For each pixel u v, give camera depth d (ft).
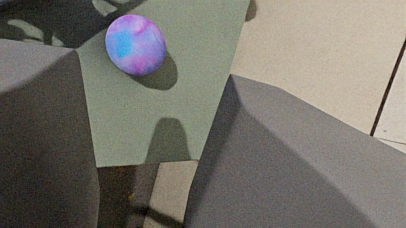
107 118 0.460
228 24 0.723
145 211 4.647
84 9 0.374
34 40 0.333
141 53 0.365
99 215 3.725
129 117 0.504
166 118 0.603
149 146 0.579
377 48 2.559
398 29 2.473
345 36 2.771
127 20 0.358
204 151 0.223
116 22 0.362
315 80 2.920
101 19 0.399
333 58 2.821
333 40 2.848
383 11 2.576
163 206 4.393
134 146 0.538
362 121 2.552
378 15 2.598
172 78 0.582
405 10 2.464
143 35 0.359
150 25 0.374
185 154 0.720
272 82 3.292
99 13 0.394
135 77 0.489
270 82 3.312
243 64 3.646
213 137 0.179
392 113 2.387
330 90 2.795
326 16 2.939
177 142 0.670
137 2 0.446
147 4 0.466
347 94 2.676
